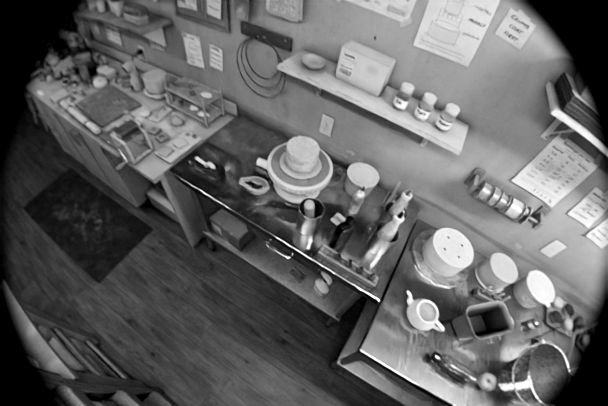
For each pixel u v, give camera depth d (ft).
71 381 2.514
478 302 3.919
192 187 4.430
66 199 7.246
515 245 4.272
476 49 2.778
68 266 6.247
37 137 8.408
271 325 6.243
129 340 5.606
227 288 6.577
